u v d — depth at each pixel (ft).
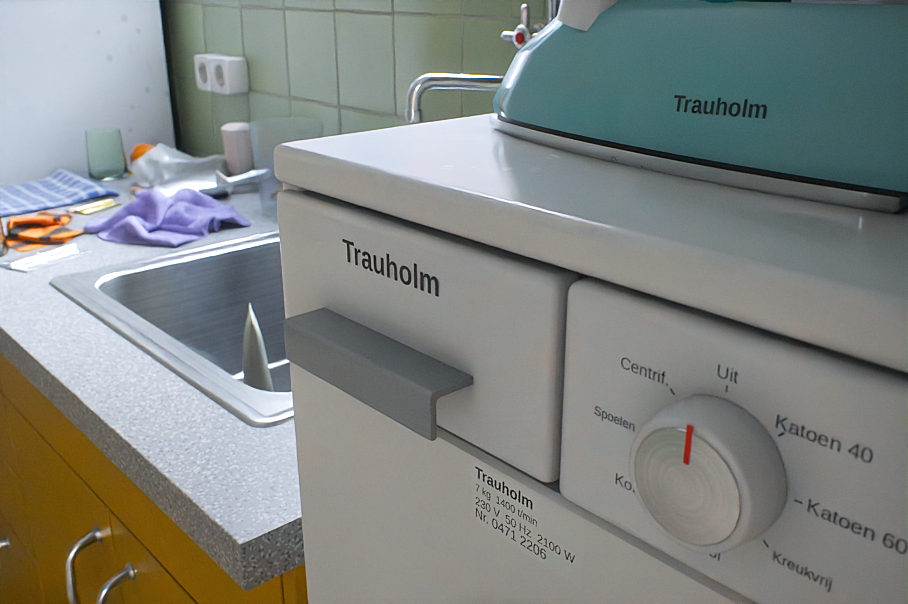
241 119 5.655
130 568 3.119
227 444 2.402
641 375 1.058
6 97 5.392
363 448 1.613
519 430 1.251
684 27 1.323
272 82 5.267
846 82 1.128
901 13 1.115
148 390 2.717
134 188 5.143
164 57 5.990
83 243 4.215
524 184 1.277
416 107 3.147
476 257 1.240
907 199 1.127
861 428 0.863
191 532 2.199
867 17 1.136
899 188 1.103
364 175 1.401
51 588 4.257
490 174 1.342
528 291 1.170
